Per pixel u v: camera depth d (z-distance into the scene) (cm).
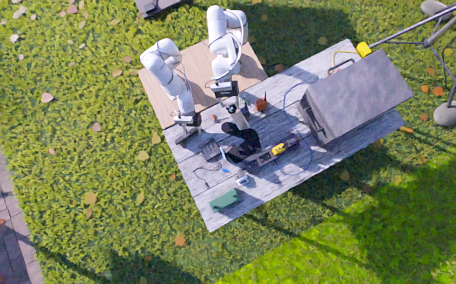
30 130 215.9
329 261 188.4
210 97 152.1
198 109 150.6
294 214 198.7
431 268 187.1
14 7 238.5
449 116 204.5
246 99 139.2
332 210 198.9
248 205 127.5
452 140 209.1
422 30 230.7
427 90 216.1
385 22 232.9
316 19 233.1
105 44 230.0
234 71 104.5
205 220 126.2
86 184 203.8
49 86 224.1
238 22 110.2
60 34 234.8
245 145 132.5
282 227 196.8
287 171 130.8
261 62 223.9
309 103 115.8
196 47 159.2
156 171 207.2
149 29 234.7
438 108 209.2
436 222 194.7
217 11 100.6
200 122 126.0
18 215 201.5
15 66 228.6
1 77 226.5
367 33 230.8
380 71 110.5
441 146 208.3
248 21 235.0
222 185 129.7
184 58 157.7
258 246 194.1
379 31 230.4
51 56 227.6
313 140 133.9
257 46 229.5
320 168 130.8
